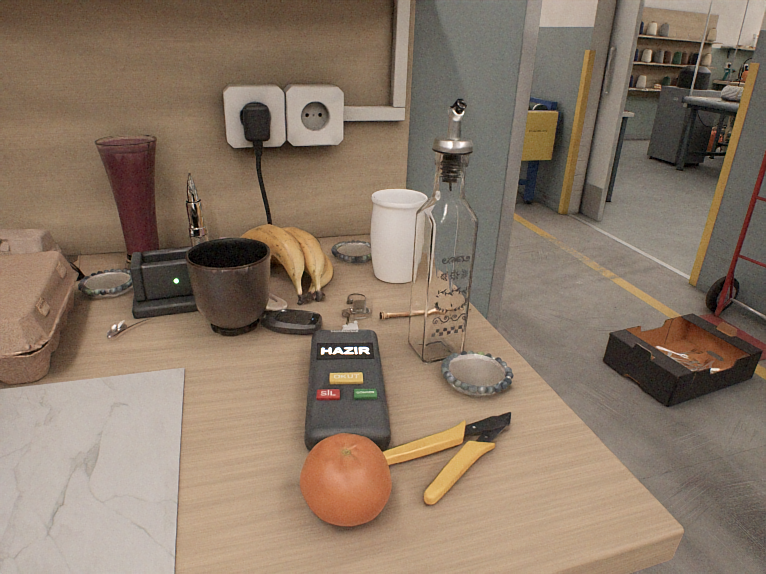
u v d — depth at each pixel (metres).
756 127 2.503
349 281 0.728
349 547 0.349
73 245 0.769
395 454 0.414
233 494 0.385
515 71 0.872
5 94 0.663
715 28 7.161
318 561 0.338
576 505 0.386
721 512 1.501
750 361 2.068
